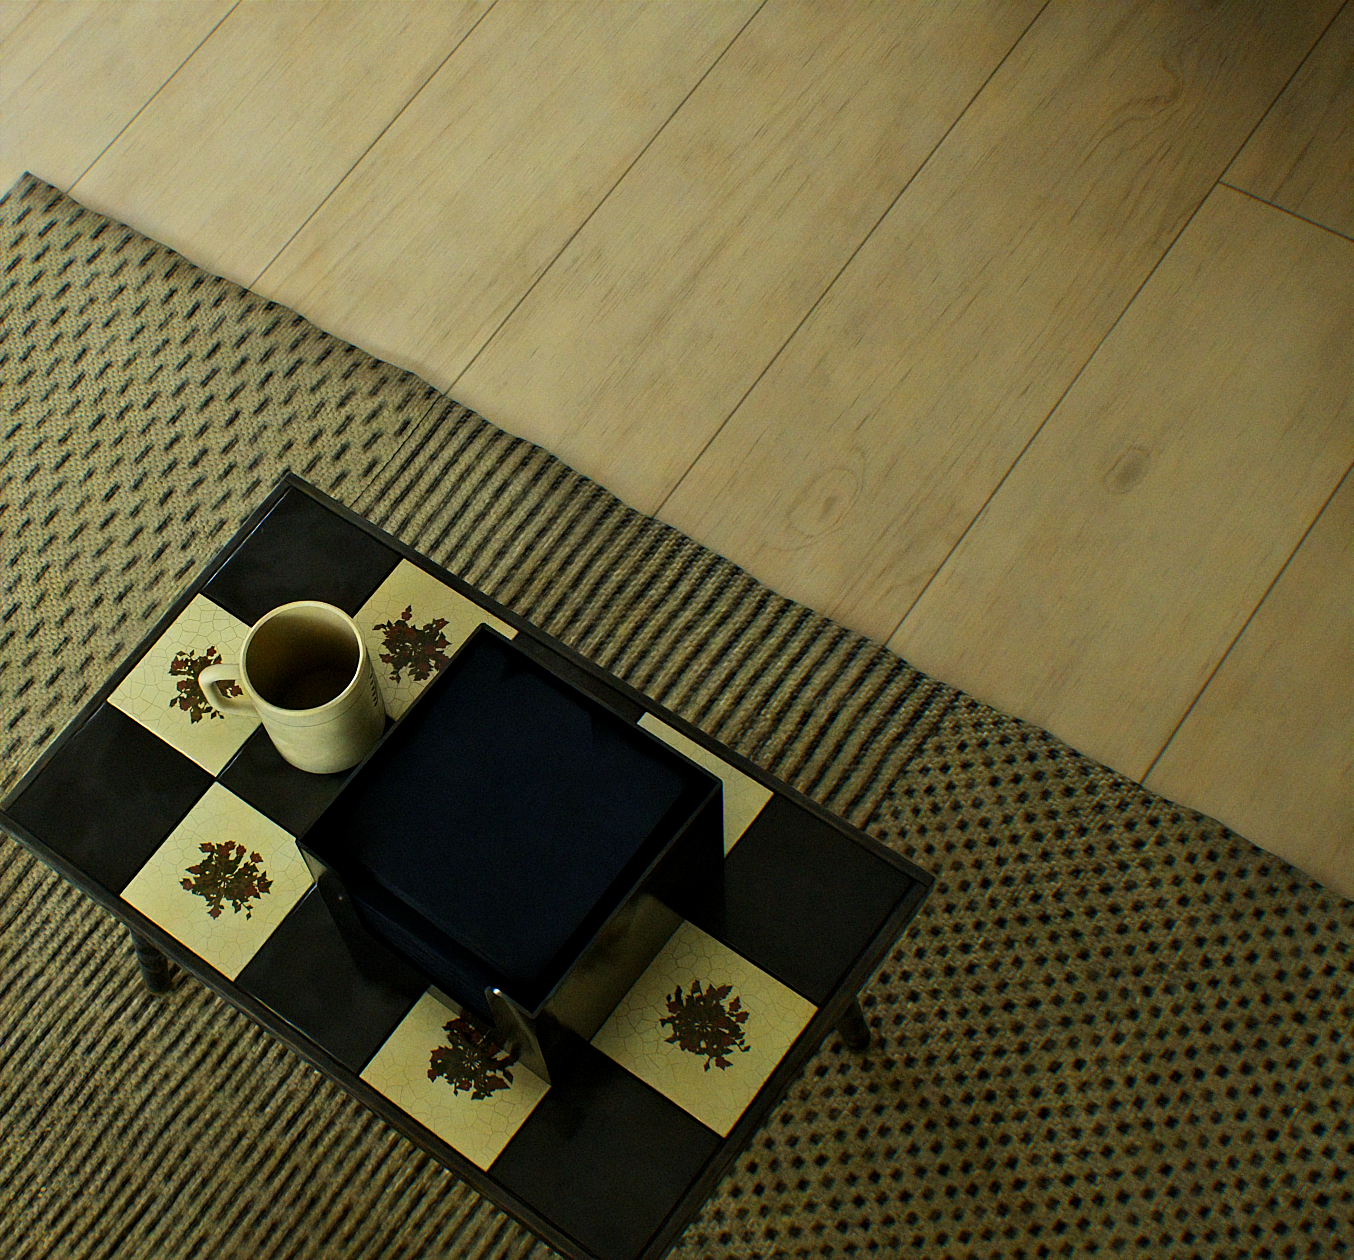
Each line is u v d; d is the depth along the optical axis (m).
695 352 2.152
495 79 2.335
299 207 2.304
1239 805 1.876
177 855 1.574
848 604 2.012
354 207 2.292
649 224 2.225
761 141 2.247
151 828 1.587
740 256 2.191
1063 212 2.154
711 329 2.161
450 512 2.112
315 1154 1.867
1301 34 2.199
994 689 1.955
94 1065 1.932
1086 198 2.157
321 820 1.409
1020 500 2.030
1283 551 1.968
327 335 2.222
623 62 2.317
